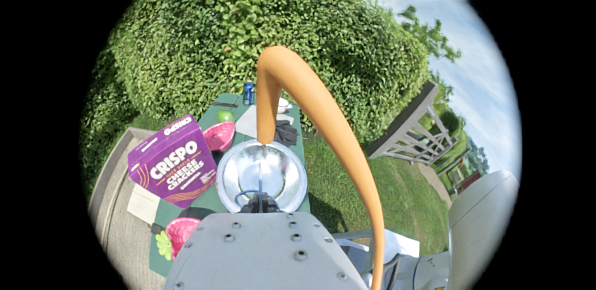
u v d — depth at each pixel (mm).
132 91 373
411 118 965
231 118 414
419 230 971
